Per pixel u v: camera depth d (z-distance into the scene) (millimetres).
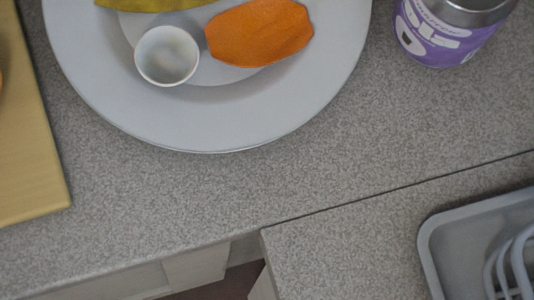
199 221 796
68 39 795
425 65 809
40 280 784
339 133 811
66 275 786
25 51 798
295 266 794
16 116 789
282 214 800
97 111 785
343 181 806
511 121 819
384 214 803
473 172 811
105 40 800
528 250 802
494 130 817
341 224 800
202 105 795
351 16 808
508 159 814
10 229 789
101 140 803
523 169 813
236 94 800
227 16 814
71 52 794
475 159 813
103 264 788
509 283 775
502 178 811
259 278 1268
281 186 803
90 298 1395
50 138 788
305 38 804
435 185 808
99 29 801
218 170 803
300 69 802
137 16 814
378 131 813
